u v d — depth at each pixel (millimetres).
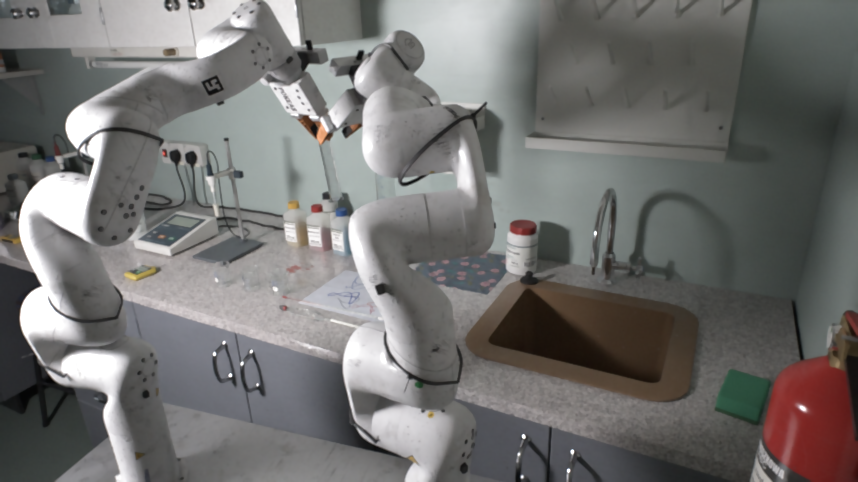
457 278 1522
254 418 1492
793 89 1205
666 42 1272
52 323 878
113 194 779
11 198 2215
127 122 776
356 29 1611
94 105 808
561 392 1064
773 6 1171
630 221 1467
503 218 1637
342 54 1698
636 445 950
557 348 1471
